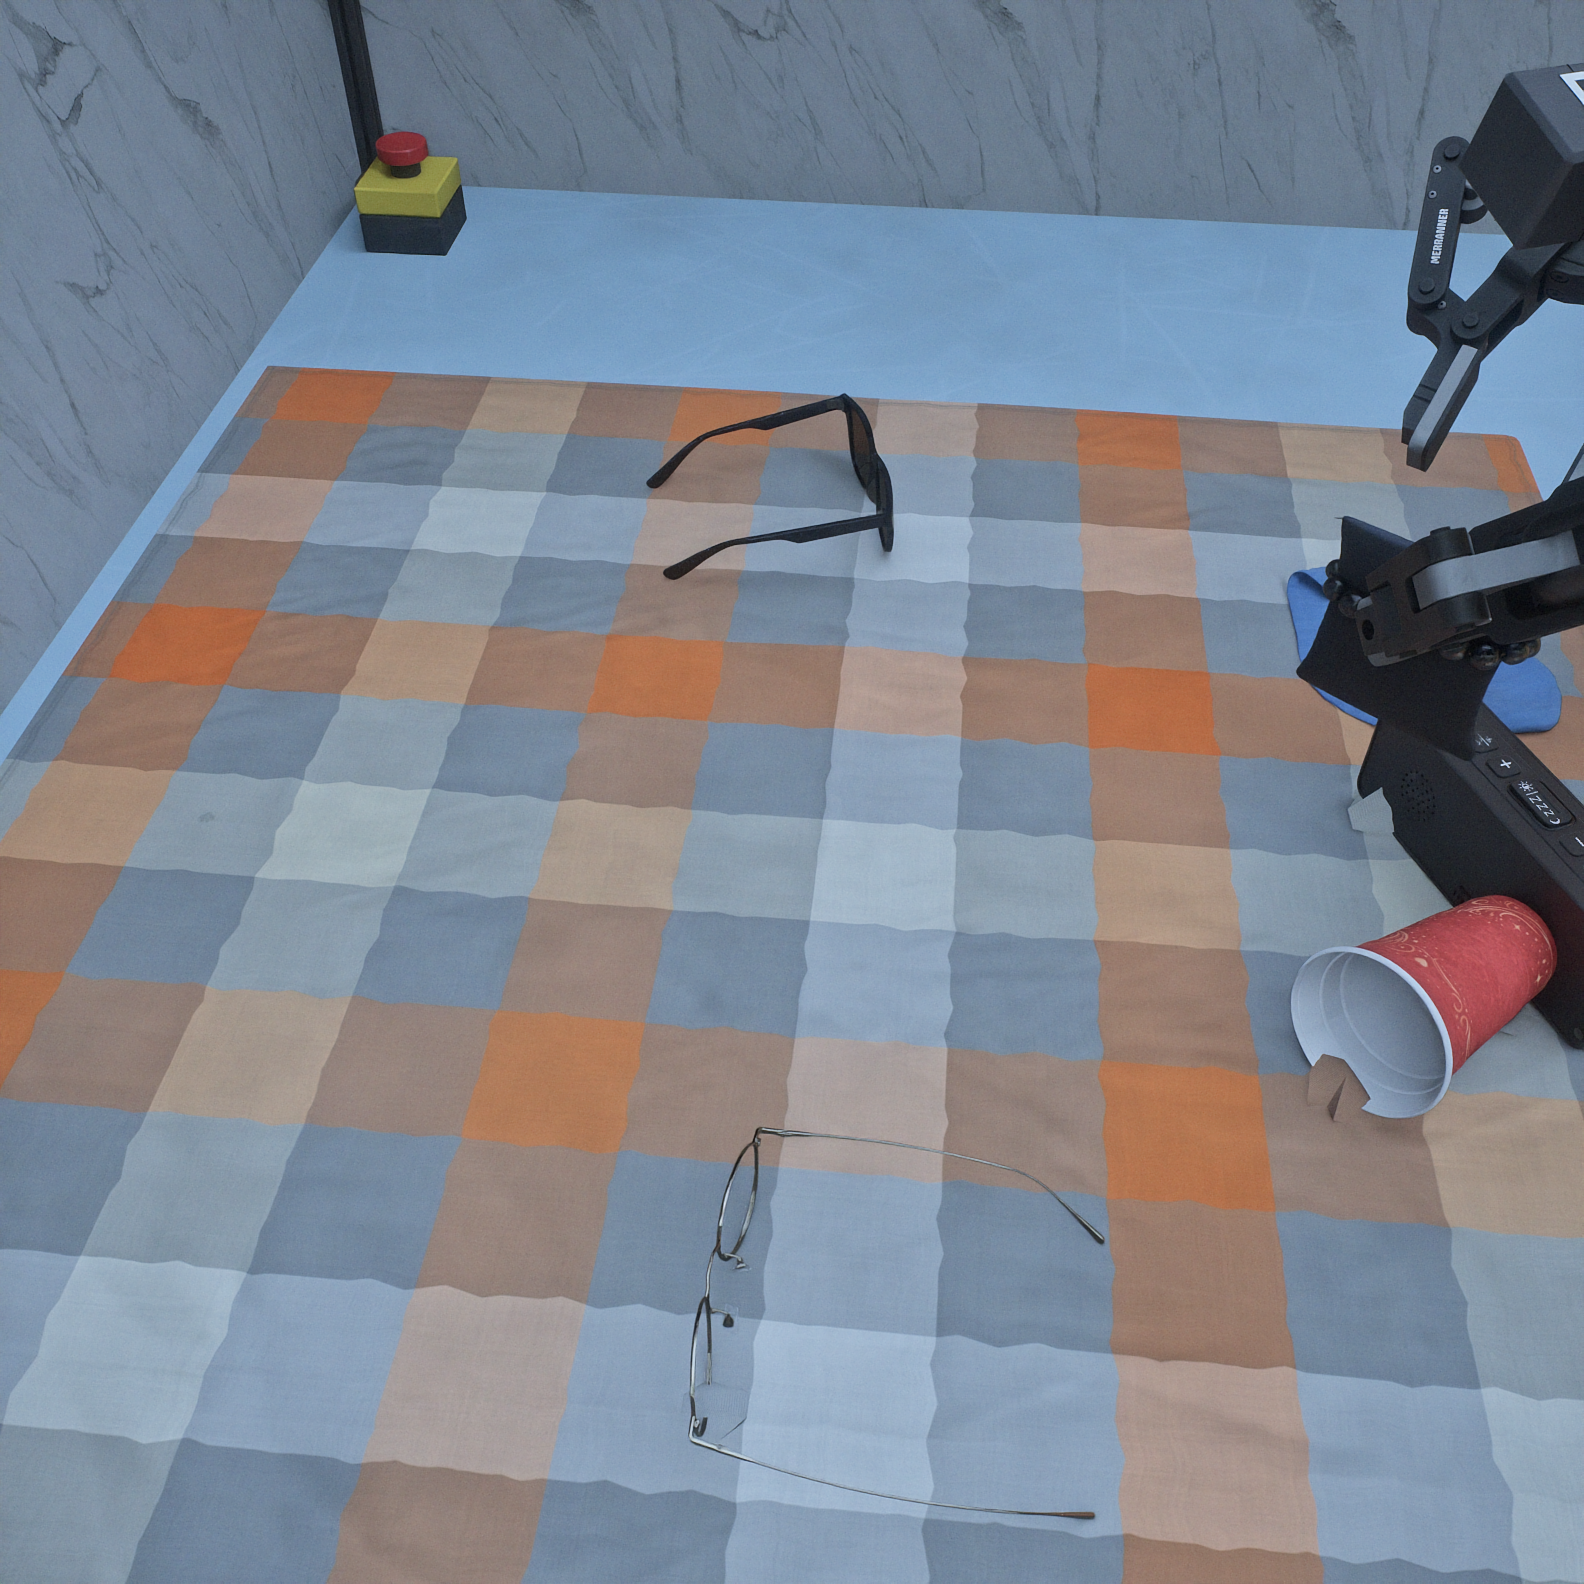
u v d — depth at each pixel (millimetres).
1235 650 928
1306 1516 574
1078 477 1058
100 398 966
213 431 1096
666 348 1180
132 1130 691
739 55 1280
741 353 1175
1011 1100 703
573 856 809
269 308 1197
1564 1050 724
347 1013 737
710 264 1277
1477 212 528
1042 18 1237
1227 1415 602
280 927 774
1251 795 842
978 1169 678
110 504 987
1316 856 810
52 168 897
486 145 1353
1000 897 789
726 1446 591
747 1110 699
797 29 1261
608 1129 692
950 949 765
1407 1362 617
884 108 1298
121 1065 715
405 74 1317
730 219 1336
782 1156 682
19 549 892
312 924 775
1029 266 1276
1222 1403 605
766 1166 679
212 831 820
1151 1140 689
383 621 945
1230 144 1290
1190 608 957
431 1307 632
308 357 1169
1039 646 930
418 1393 606
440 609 954
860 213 1345
